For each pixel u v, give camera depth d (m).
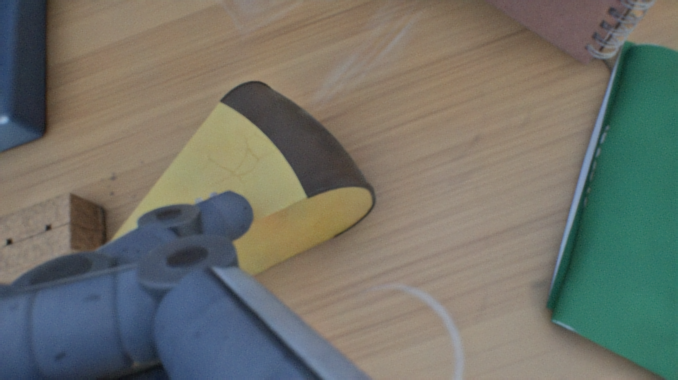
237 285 0.058
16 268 0.199
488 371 0.172
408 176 0.213
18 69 0.260
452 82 0.231
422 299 0.188
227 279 0.059
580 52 0.218
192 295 0.055
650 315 0.152
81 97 0.275
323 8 0.269
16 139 0.258
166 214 0.112
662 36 0.220
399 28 0.252
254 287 0.058
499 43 0.235
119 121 0.261
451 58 0.237
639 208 0.166
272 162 0.154
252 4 0.282
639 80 0.195
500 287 0.184
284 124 0.162
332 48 0.255
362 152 0.223
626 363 0.165
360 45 0.252
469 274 0.189
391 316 0.187
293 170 0.151
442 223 0.200
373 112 0.232
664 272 0.154
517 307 0.180
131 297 0.059
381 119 0.229
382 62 0.244
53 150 0.261
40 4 0.309
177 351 0.050
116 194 0.240
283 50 0.261
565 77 0.220
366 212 0.193
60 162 0.256
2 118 0.241
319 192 0.146
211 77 0.263
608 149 0.188
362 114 0.232
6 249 0.204
